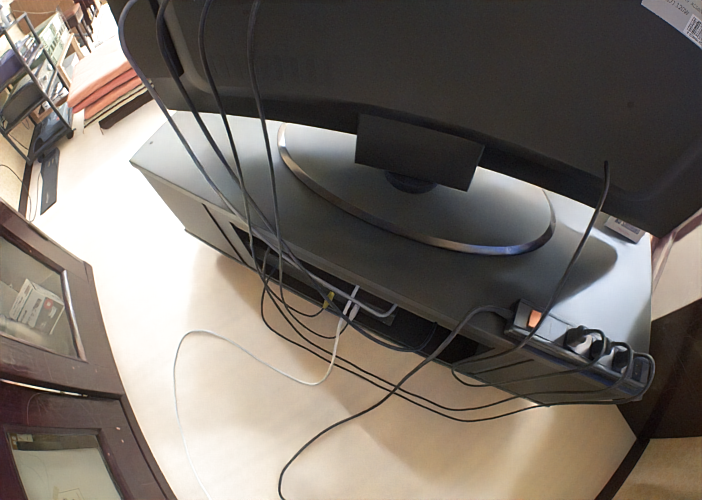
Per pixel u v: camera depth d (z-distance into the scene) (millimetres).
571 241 440
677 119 178
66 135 1070
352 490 567
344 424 639
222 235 614
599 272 415
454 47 234
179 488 537
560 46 191
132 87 995
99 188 942
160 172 494
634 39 148
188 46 294
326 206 459
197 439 602
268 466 587
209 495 539
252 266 715
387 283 407
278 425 633
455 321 392
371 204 441
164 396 643
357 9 226
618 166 264
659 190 266
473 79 257
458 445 612
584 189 360
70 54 1423
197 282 785
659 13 115
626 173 266
